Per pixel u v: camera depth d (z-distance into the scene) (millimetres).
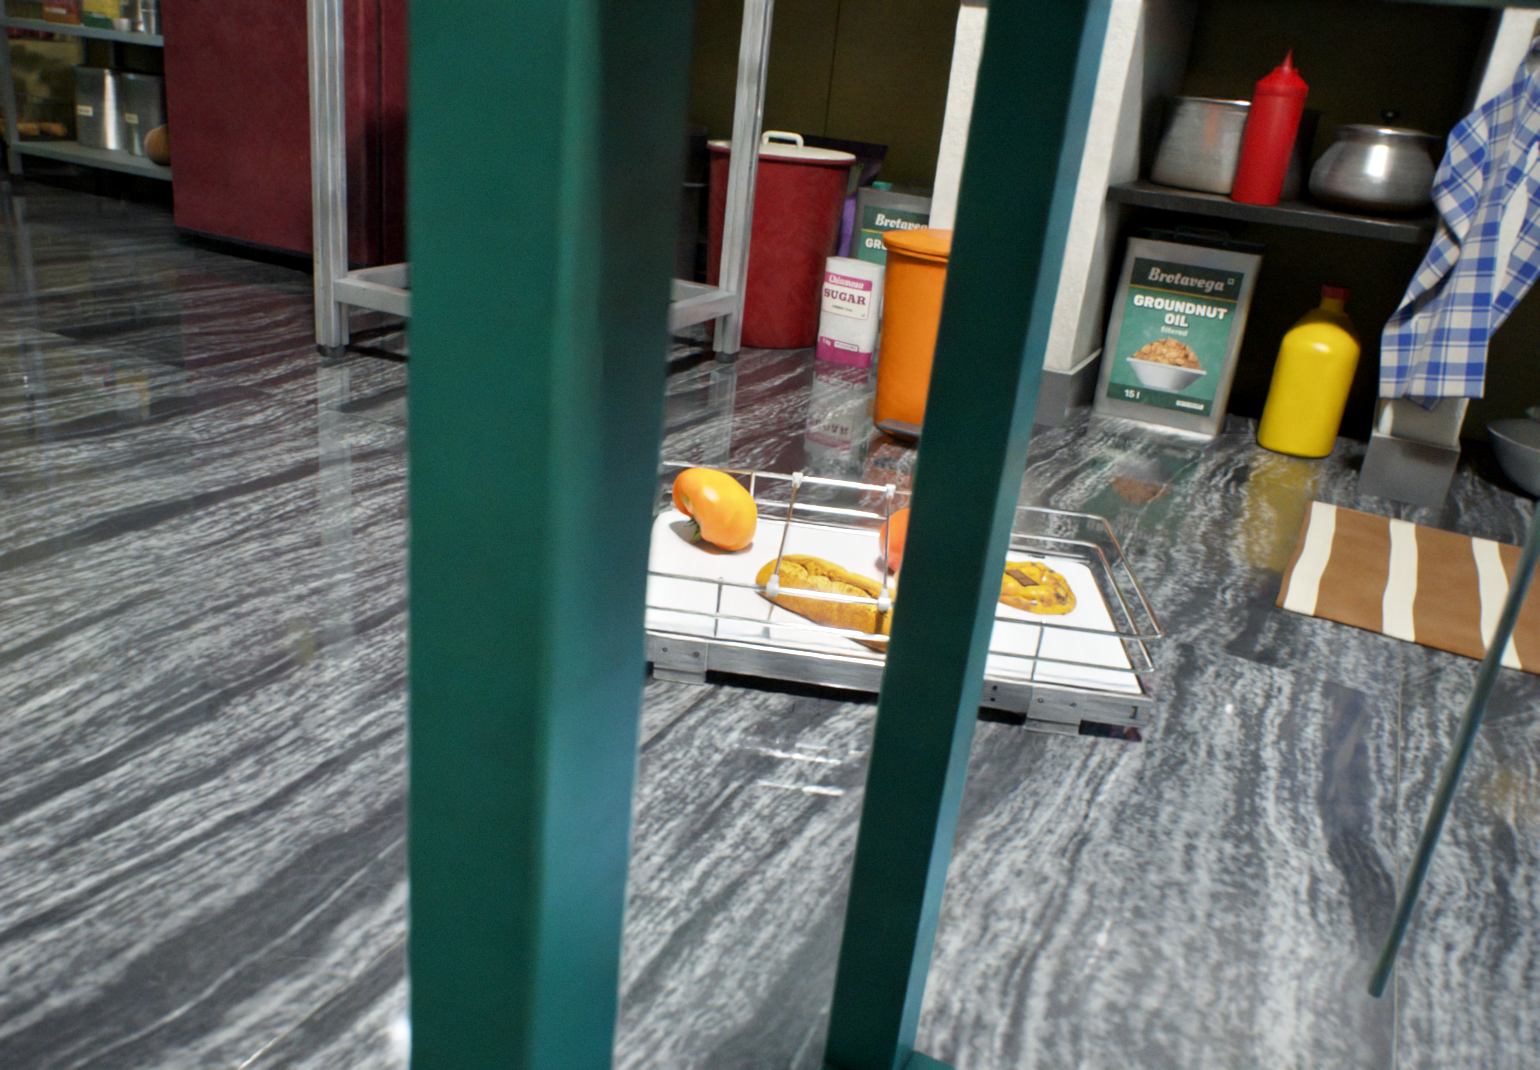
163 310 2379
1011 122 419
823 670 1165
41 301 2350
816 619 1237
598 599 225
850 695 1198
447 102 194
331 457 1690
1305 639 1434
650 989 798
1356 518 1869
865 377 2432
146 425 1738
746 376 2345
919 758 506
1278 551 1712
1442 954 913
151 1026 729
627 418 218
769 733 1115
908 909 529
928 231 2008
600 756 242
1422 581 1646
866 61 2785
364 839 914
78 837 884
